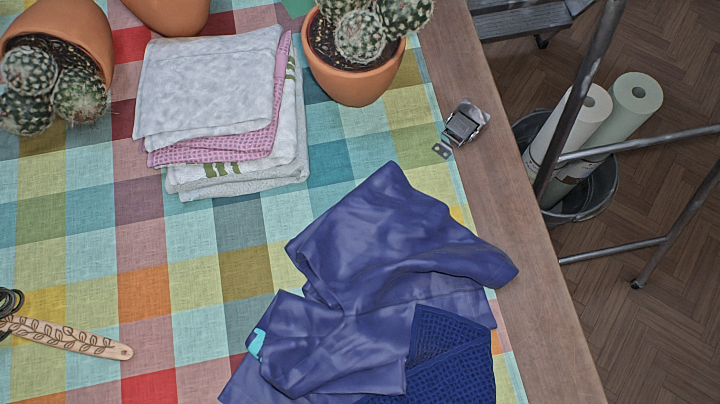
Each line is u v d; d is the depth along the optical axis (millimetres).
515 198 603
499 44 1587
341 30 517
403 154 624
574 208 1302
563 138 751
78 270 575
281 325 544
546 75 1545
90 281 570
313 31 559
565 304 558
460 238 582
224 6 707
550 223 1202
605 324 1280
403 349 520
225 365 537
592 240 1359
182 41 638
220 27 695
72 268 576
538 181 837
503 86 1532
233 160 578
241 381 529
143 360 540
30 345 546
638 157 1445
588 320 1284
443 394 520
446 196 604
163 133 581
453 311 551
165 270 574
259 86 580
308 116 644
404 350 520
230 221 595
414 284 557
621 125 933
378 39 518
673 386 1227
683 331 1273
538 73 1549
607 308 1294
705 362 1246
